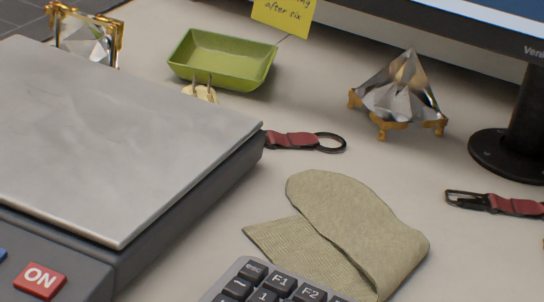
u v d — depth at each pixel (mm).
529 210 740
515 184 784
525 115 792
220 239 652
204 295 571
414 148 811
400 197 737
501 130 853
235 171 694
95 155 644
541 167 801
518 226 728
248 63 894
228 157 685
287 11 762
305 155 771
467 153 818
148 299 586
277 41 964
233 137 695
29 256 560
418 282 645
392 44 958
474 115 885
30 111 681
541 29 687
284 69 908
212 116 718
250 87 838
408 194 743
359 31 967
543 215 740
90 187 609
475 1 698
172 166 647
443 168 788
